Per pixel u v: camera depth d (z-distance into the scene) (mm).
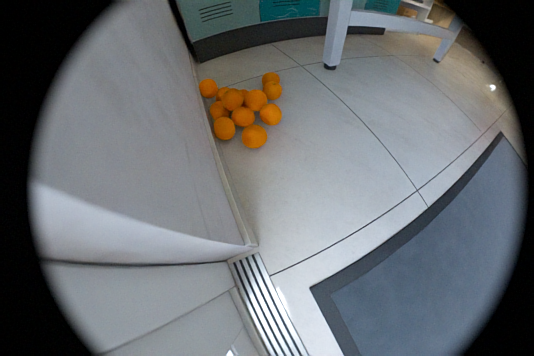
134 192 57
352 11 331
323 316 240
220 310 191
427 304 221
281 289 267
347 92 472
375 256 274
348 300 246
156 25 153
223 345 147
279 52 613
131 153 62
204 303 154
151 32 127
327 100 455
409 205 313
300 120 423
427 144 379
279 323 239
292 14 531
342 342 215
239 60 599
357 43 669
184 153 141
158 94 116
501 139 383
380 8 559
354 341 213
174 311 104
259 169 367
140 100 82
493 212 273
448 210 294
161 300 98
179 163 120
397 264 263
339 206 324
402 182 337
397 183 336
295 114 433
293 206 329
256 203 336
